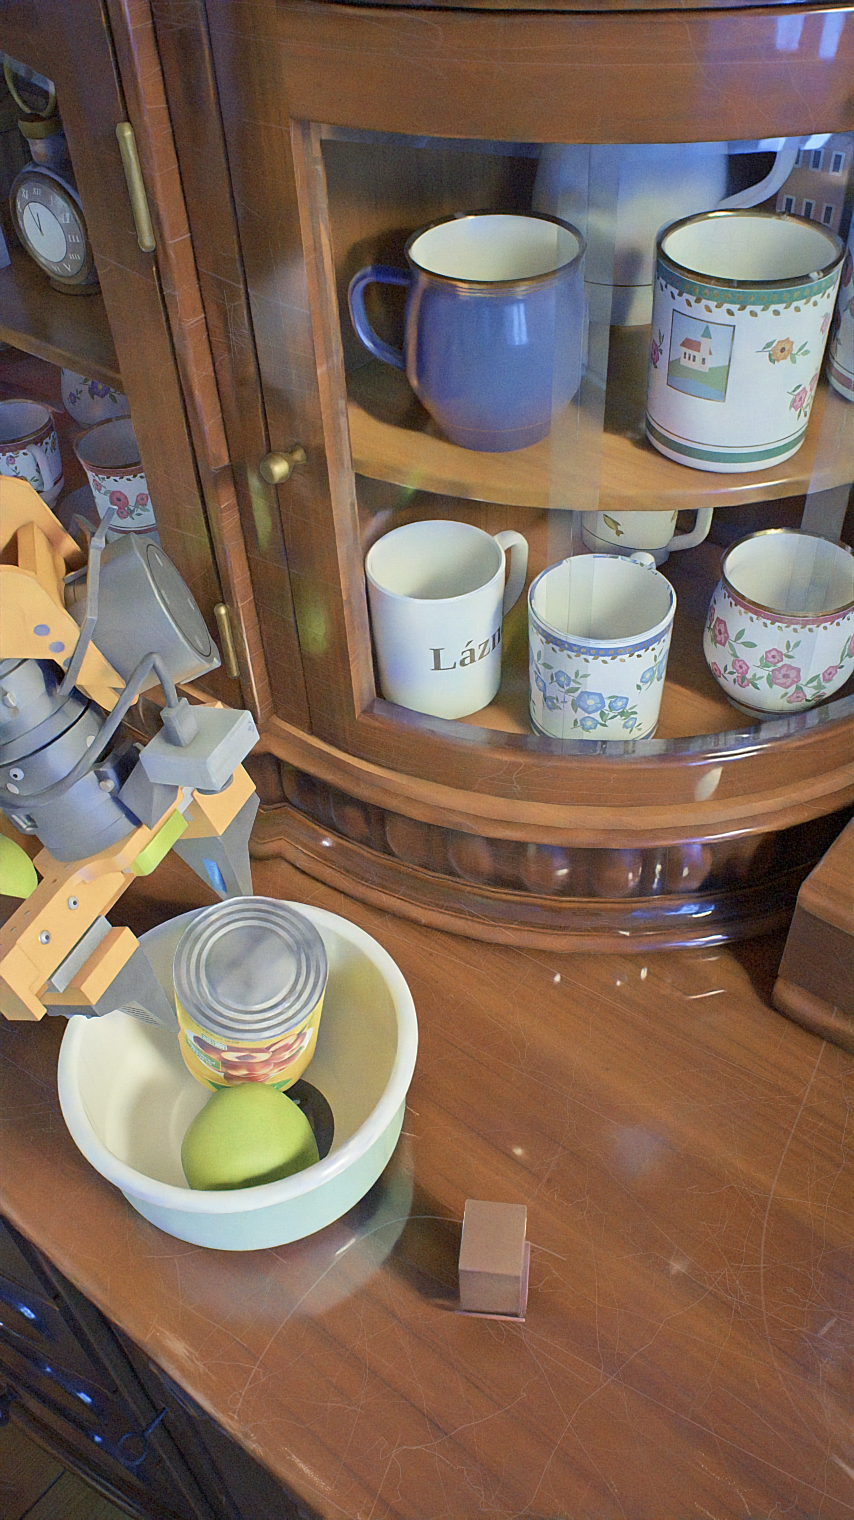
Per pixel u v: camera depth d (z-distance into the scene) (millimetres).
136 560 510
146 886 801
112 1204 649
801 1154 652
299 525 623
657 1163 652
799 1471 547
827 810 698
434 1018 721
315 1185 567
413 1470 554
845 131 443
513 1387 577
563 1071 693
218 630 713
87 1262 627
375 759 715
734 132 439
